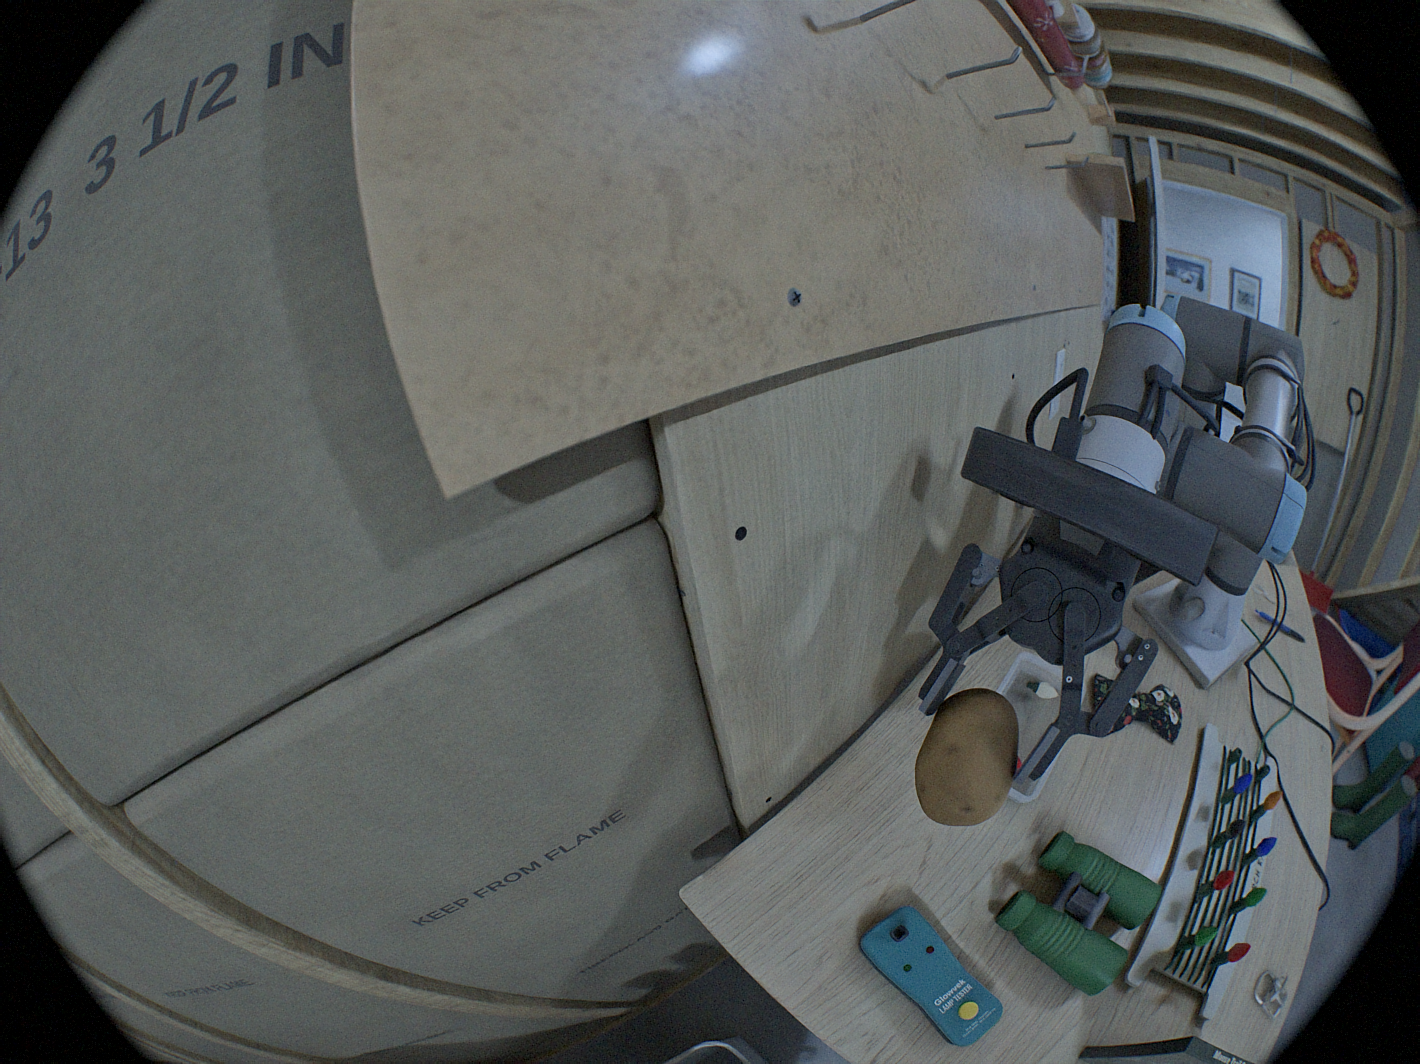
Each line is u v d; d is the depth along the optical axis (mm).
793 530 229
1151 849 197
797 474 216
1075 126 400
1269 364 147
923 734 391
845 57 122
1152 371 158
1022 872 242
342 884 141
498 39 60
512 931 246
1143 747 286
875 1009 182
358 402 106
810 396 202
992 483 177
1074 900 180
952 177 199
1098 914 161
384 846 157
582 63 77
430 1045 235
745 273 141
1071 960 140
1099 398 192
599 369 123
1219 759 216
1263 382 155
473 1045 295
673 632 236
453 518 139
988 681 425
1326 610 733
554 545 169
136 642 60
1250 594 365
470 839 193
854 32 117
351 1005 148
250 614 96
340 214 78
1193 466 183
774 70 109
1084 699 364
